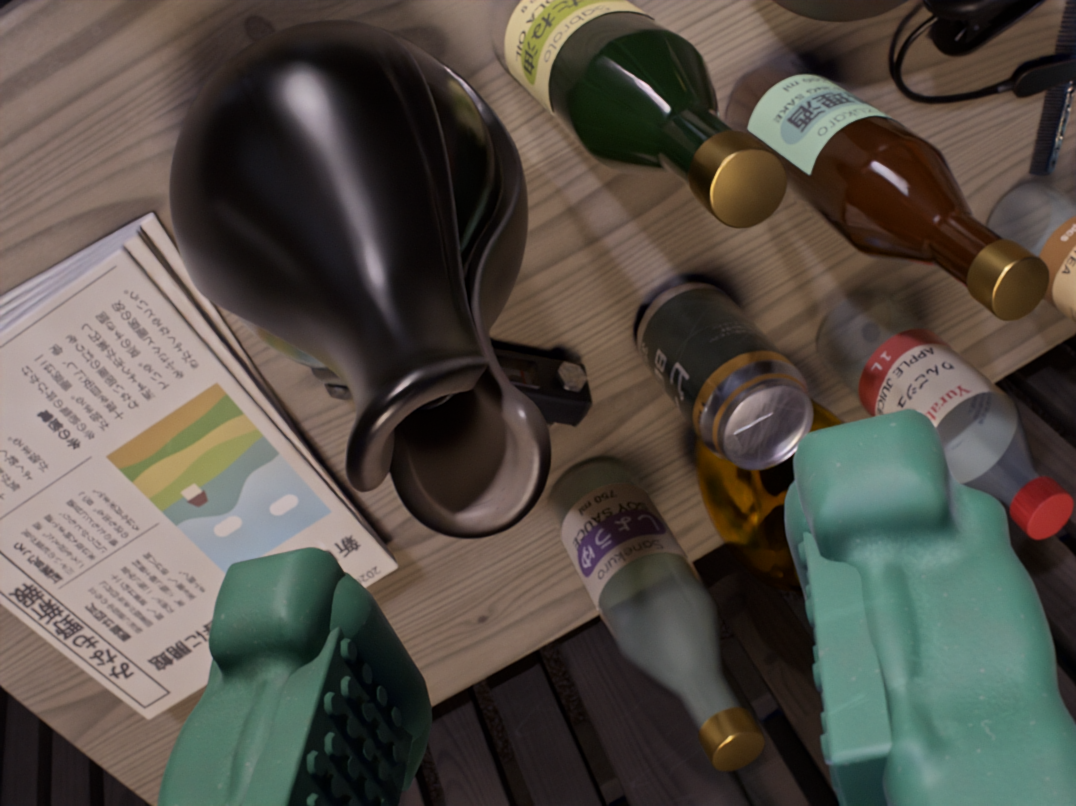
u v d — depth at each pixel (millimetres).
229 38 521
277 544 660
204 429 603
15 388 554
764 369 592
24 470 581
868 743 92
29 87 503
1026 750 87
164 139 538
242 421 608
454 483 349
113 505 611
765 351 604
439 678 805
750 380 589
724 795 700
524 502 337
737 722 569
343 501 667
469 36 558
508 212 438
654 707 771
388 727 136
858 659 100
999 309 455
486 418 350
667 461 757
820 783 2565
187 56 520
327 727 122
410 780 141
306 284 390
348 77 417
